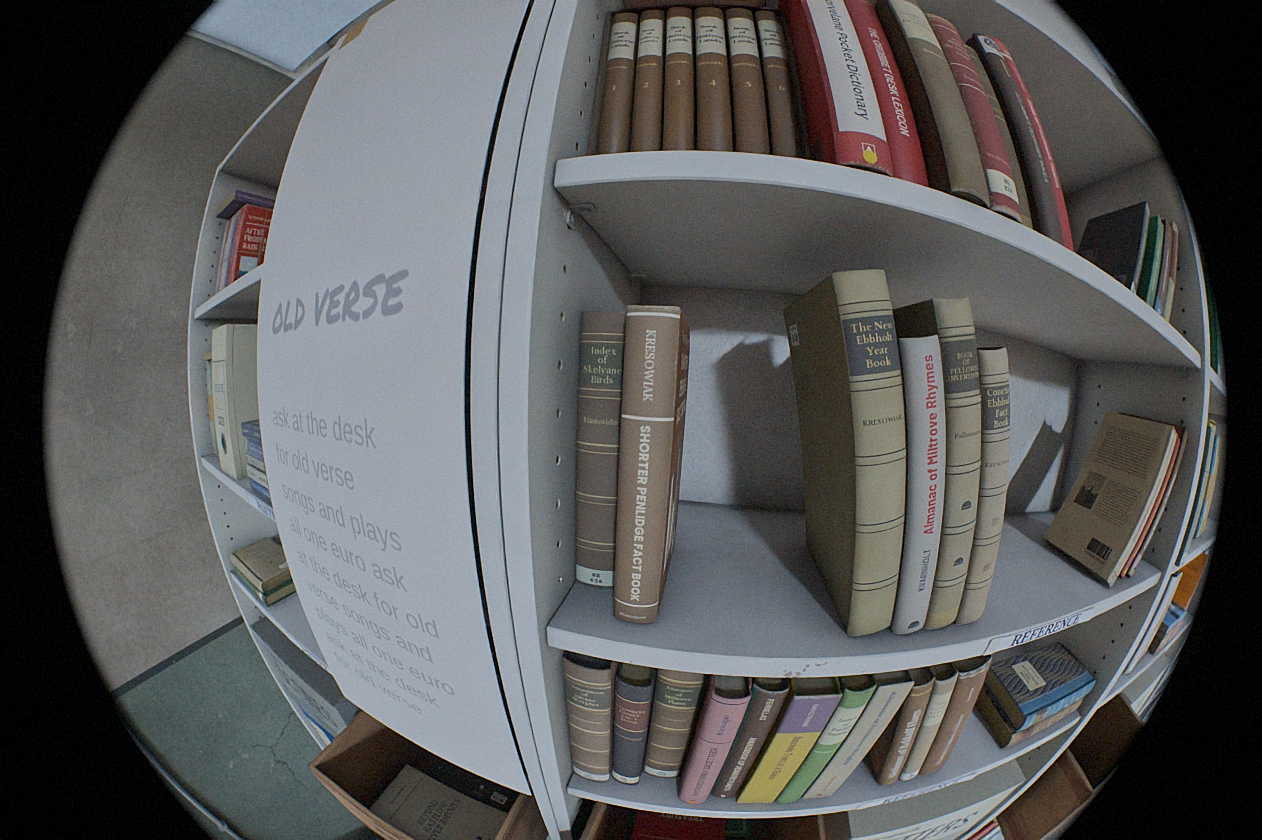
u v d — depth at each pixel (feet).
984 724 0.718
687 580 0.912
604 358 0.766
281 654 1.261
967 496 0.531
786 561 1.001
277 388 0.747
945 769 0.610
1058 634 0.802
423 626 0.729
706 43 0.574
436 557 0.674
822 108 0.471
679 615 0.763
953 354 0.511
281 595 1.336
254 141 0.838
